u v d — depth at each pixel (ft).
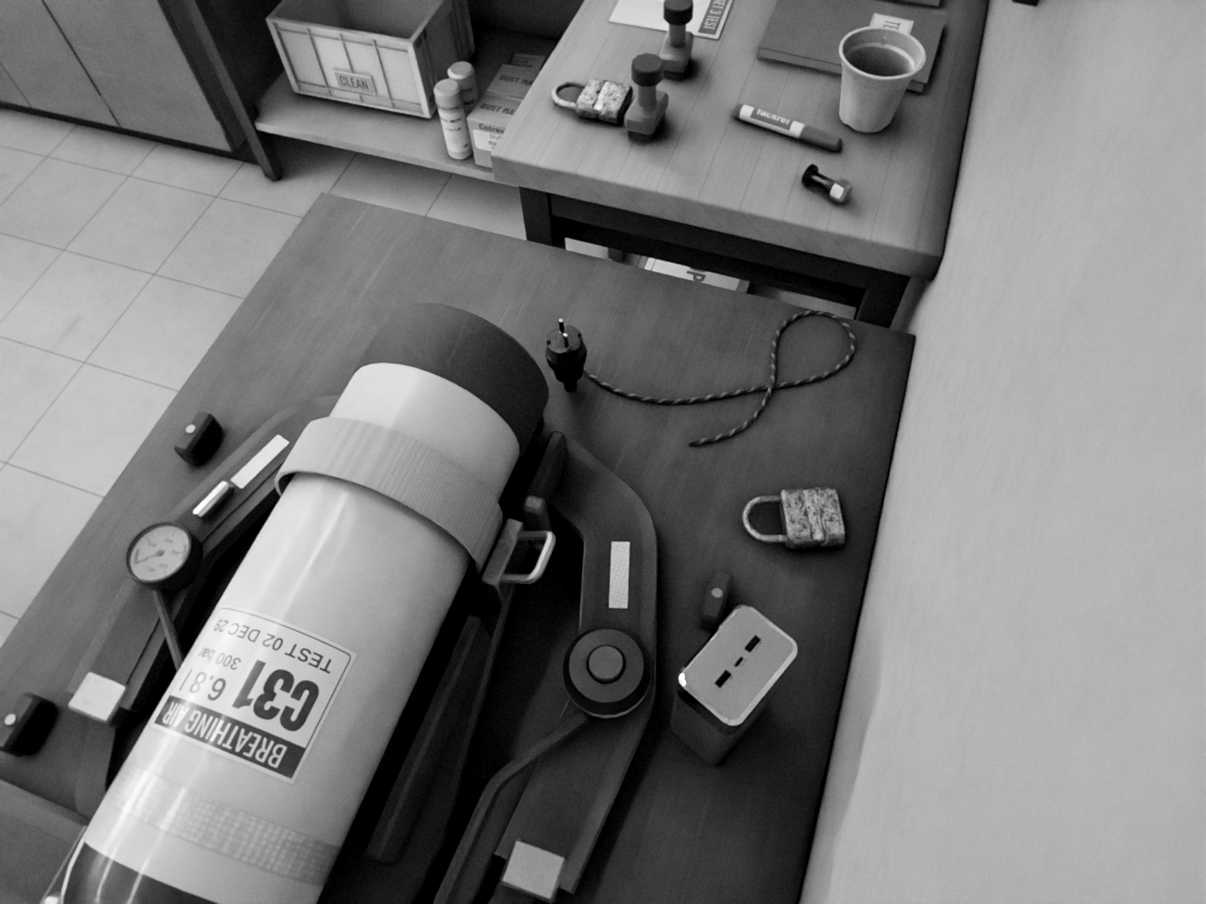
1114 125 1.307
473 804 2.223
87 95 7.316
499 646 2.384
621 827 2.188
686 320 3.030
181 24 6.374
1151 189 1.071
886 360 2.924
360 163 7.714
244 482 2.612
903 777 1.473
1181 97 1.049
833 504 2.571
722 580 2.424
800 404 2.839
